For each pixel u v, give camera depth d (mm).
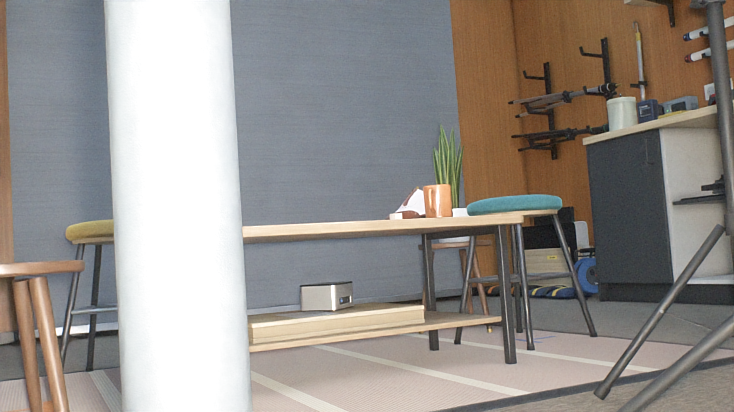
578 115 4819
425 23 4750
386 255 4472
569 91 4891
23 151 3648
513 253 2649
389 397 1656
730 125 1478
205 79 414
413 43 4697
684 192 3494
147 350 394
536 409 1455
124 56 408
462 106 5158
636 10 4329
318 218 4301
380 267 4447
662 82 4171
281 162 4234
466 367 2000
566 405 1472
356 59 4507
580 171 4820
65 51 3777
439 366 2050
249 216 4122
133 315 399
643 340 1474
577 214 4861
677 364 1032
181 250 398
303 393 1779
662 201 3462
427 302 2401
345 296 2047
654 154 3497
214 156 413
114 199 415
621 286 3796
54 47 3756
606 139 3761
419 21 4732
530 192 5311
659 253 3489
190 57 409
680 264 3439
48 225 3666
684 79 4030
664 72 4155
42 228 3653
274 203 4193
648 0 4007
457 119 4789
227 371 405
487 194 5181
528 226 4999
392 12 4650
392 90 4597
